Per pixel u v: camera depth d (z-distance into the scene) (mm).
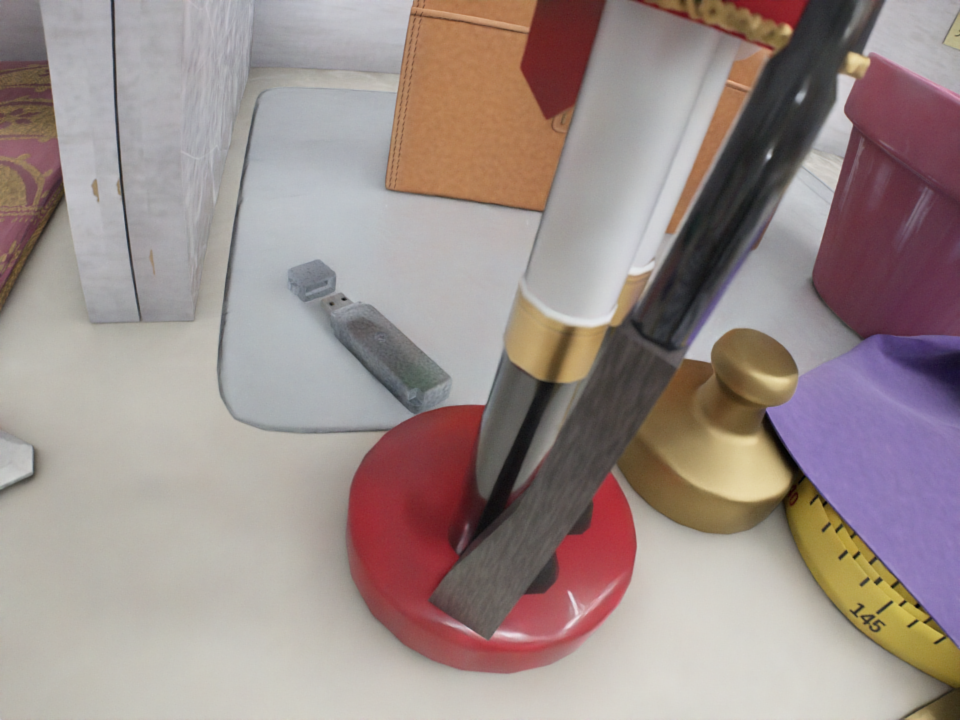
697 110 80
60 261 195
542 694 123
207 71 182
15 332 164
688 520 165
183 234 166
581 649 133
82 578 116
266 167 276
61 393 152
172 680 106
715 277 55
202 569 127
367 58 412
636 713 122
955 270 220
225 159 272
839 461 172
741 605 149
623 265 80
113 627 110
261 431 162
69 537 122
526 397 95
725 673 133
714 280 55
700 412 171
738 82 252
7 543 115
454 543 128
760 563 161
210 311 193
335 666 118
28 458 129
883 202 236
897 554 147
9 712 90
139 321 181
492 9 226
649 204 74
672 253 57
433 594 116
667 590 150
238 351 182
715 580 154
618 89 64
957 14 483
